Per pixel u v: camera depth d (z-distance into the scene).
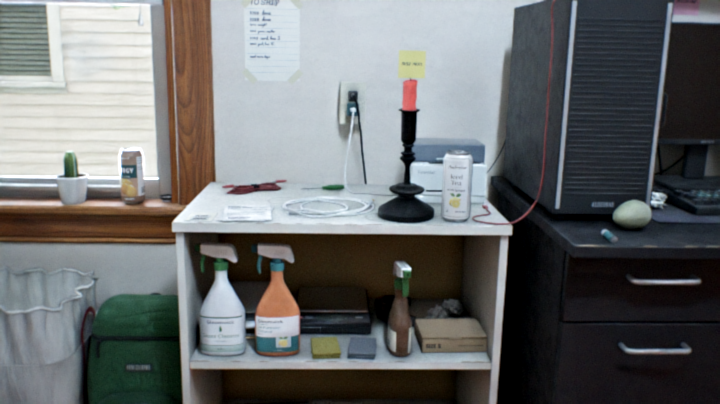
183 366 1.528
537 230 1.487
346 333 1.699
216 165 1.902
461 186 1.465
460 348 1.599
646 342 1.336
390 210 1.496
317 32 1.831
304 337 1.670
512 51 1.719
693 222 1.401
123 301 1.746
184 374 1.533
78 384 1.727
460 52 1.856
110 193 1.973
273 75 1.851
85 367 1.785
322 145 1.900
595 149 1.358
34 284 1.890
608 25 1.303
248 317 1.714
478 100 1.887
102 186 1.944
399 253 1.919
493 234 1.474
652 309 1.321
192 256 1.552
